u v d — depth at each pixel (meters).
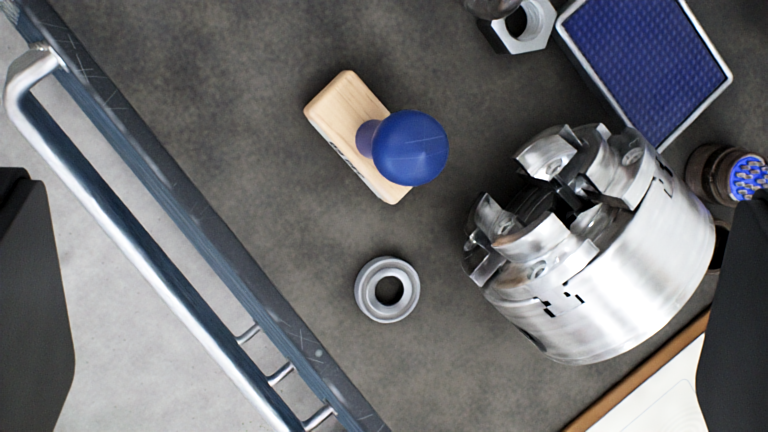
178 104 0.440
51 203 1.349
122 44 0.429
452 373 0.504
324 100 0.445
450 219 0.492
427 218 0.488
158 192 0.834
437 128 0.406
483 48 0.485
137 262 0.559
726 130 0.540
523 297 0.424
